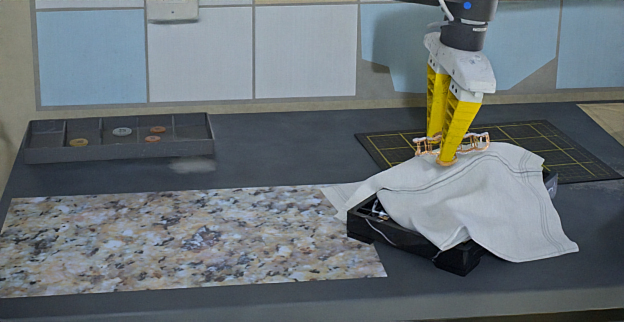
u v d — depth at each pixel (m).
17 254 1.077
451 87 1.081
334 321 0.996
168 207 1.193
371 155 1.350
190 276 1.033
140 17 1.460
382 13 1.505
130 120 1.338
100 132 1.263
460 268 1.035
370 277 1.036
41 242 1.104
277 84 1.513
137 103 1.494
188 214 1.175
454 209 1.089
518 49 1.547
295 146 1.387
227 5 1.473
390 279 1.032
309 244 1.104
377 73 1.529
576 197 1.230
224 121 1.482
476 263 1.055
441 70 1.137
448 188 1.155
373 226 1.092
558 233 1.130
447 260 1.042
